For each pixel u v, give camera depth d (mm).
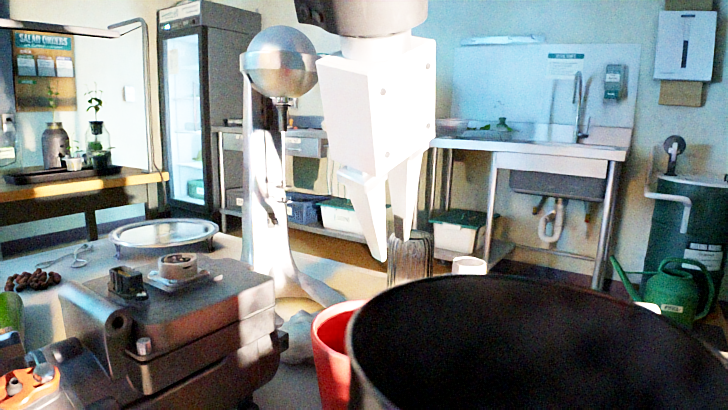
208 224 890
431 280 157
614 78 2302
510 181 2277
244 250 607
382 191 393
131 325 260
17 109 2857
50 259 746
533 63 2608
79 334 272
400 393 161
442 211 3120
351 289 665
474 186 2957
